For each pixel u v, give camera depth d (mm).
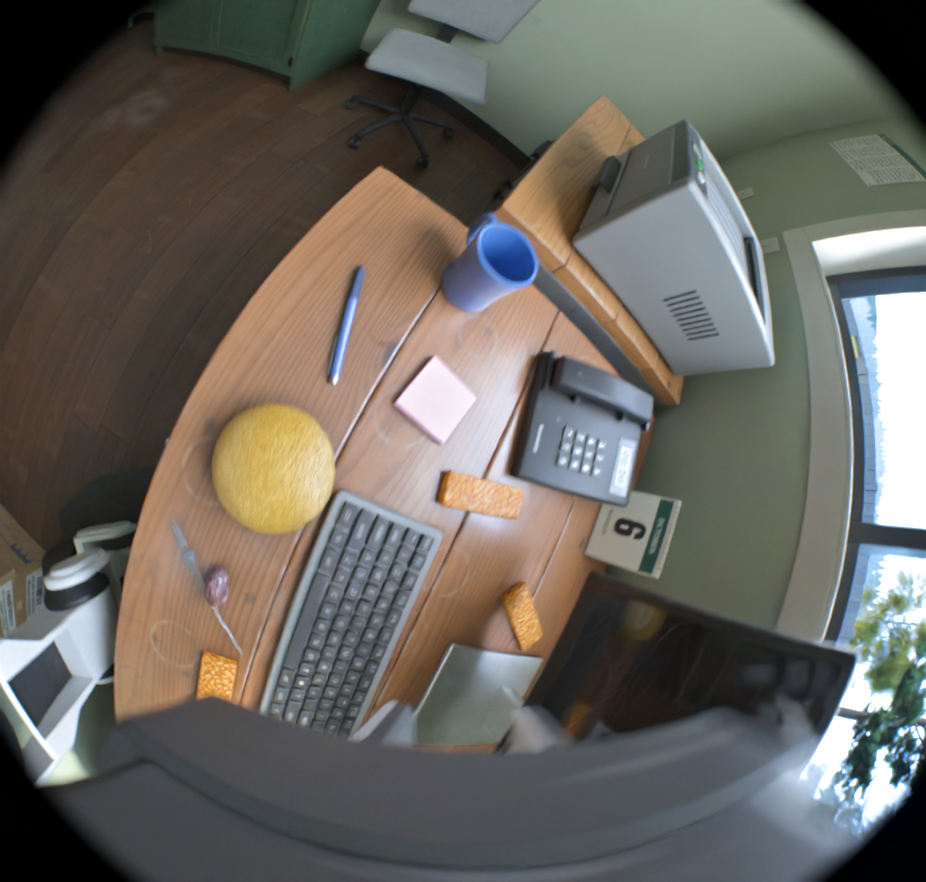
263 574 294
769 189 558
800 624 265
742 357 434
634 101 761
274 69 587
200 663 243
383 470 362
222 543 272
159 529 234
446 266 392
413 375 376
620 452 474
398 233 357
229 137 671
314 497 274
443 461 399
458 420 396
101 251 494
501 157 1317
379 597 337
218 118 611
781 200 513
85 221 402
